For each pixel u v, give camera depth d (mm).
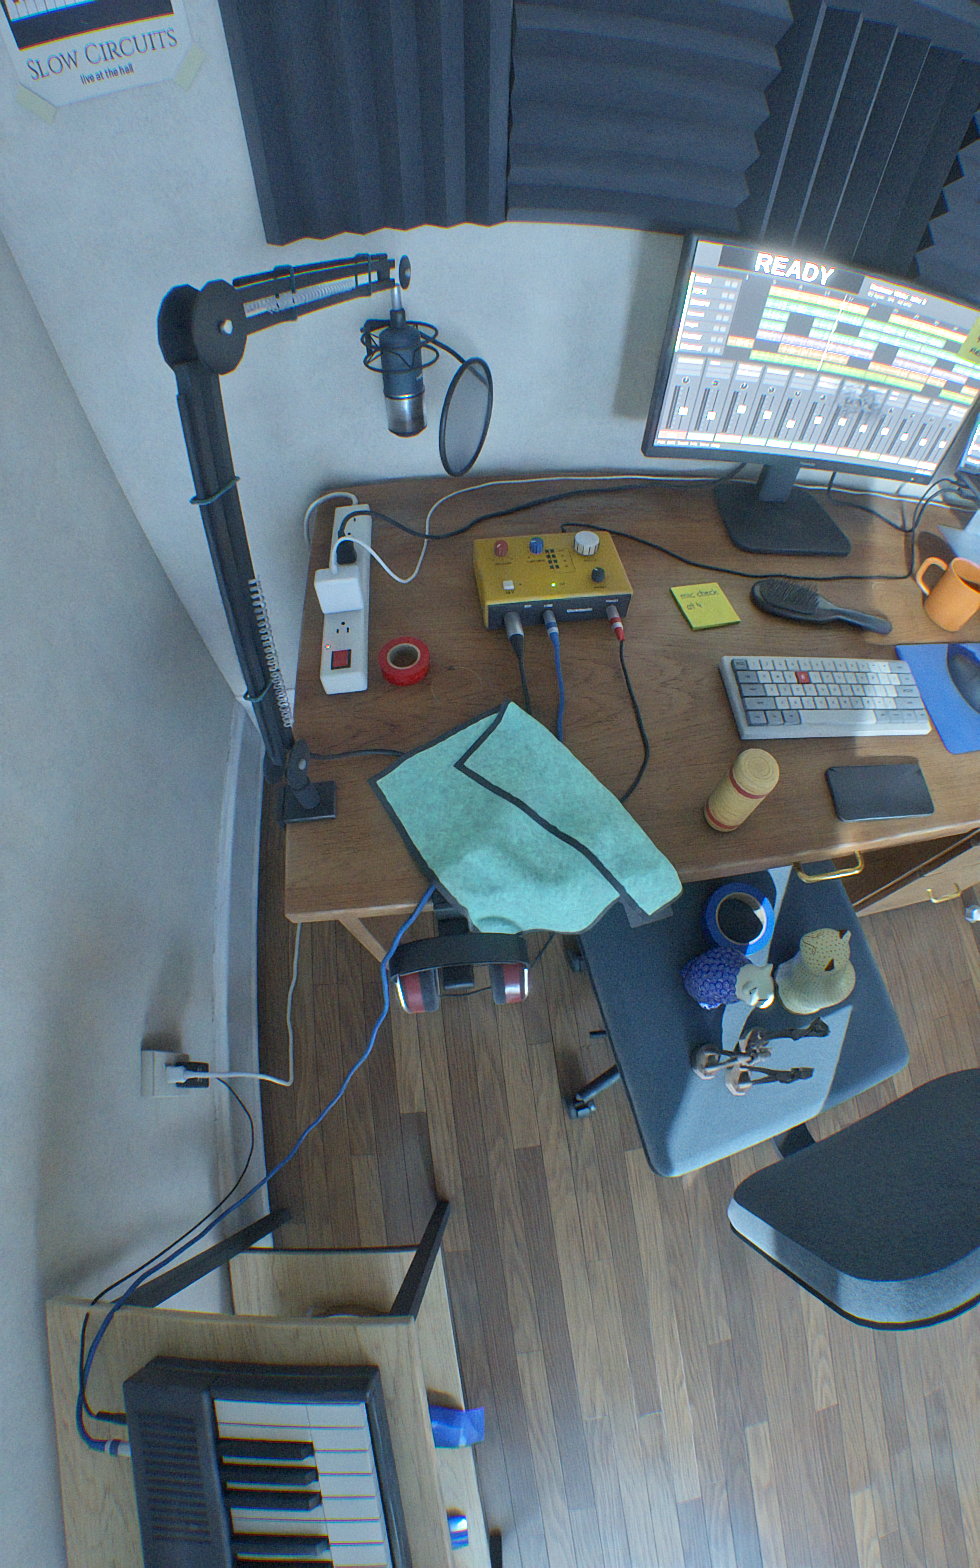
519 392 788
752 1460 759
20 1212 410
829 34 330
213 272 540
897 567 865
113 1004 693
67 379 598
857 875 1195
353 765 645
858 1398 810
